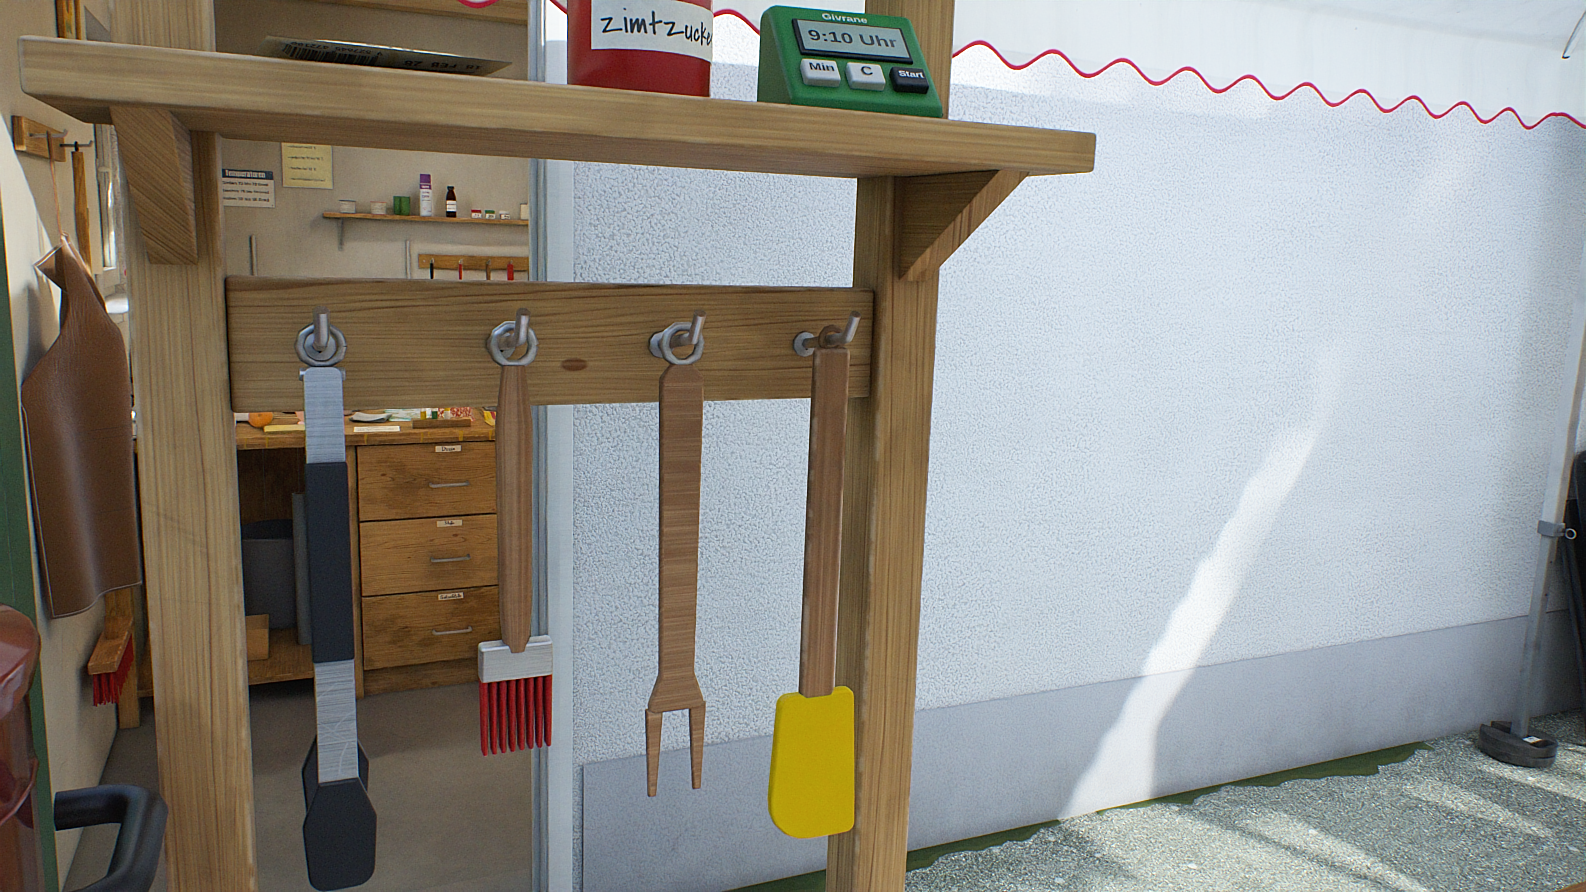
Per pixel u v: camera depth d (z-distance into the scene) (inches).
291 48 15.11
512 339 19.29
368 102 15.19
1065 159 19.93
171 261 18.25
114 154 161.67
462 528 138.24
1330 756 130.07
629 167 85.51
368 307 20.00
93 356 95.93
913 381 24.45
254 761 120.68
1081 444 107.85
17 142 89.95
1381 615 130.07
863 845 26.05
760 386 23.38
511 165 227.02
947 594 104.45
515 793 115.81
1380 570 128.64
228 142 205.97
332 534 18.50
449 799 114.10
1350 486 124.20
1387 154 117.79
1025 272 101.84
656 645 93.27
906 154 18.63
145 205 16.76
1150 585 114.60
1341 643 128.07
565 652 89.54
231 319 19.15
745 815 99.16
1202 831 113.14
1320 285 117.10
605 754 93.08
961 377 100.97
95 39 148.74
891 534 24.90
